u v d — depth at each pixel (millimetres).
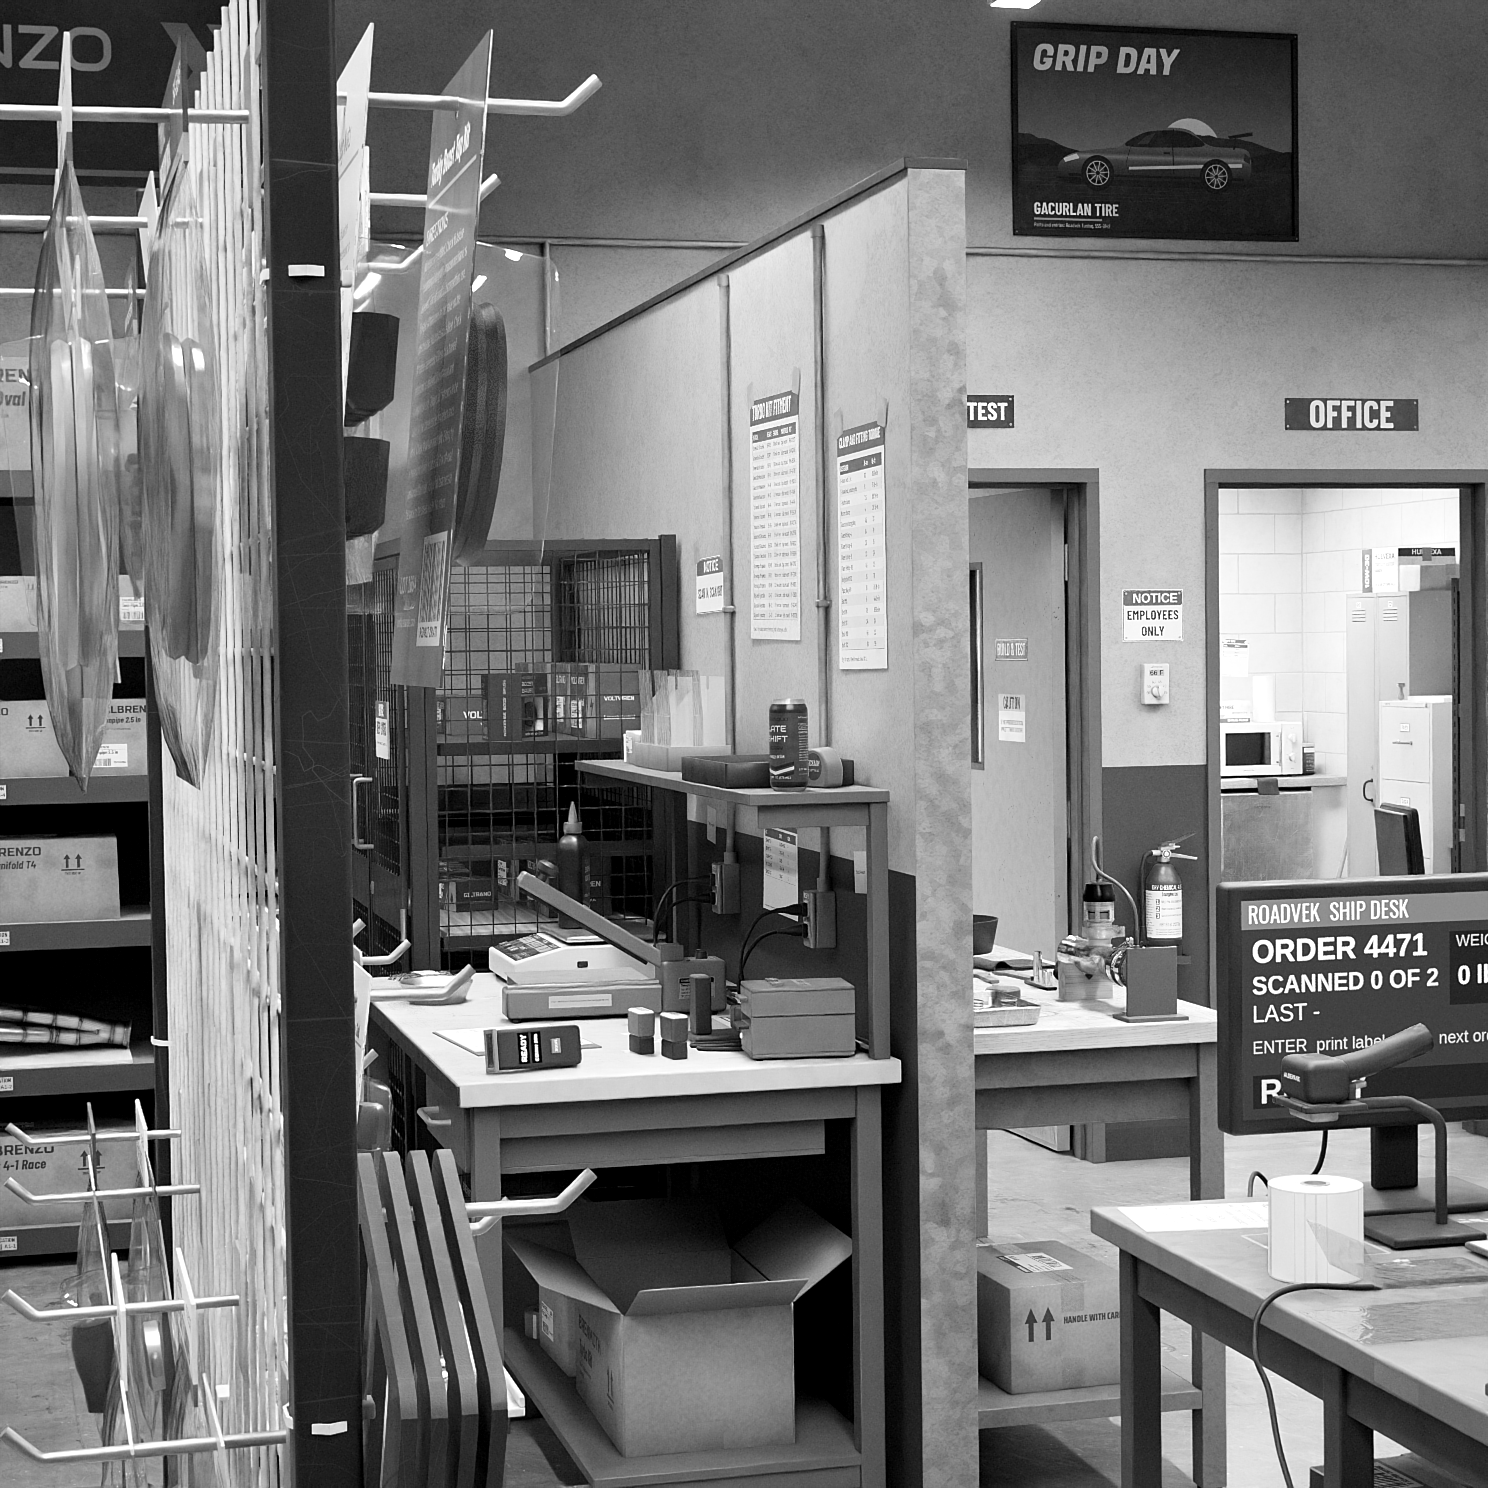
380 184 7881
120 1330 1344
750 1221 5792
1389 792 12067
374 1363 1163
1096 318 8449
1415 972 3455
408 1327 1056
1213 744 8581
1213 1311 3215
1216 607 8568
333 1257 1012
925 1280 4695
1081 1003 5426
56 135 7640
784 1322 4825
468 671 7991
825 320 5109
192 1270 1829
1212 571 8561
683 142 8102
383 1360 1164
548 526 7793
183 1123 1875
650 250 8087
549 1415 5036
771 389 5482
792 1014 4739
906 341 4652
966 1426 4723
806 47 8188
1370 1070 3249
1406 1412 2769
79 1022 7458
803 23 8183
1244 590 14187
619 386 6845
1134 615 8510
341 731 1006
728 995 5581
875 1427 4768
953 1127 4699
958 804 4683
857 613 4952
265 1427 1288
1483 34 8751
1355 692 12716
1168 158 8488
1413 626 12221
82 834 7474
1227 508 14149
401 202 1411
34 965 7706
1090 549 8456
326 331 1000
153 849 2018
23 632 7216
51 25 7626
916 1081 4692
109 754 7371
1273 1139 8890
